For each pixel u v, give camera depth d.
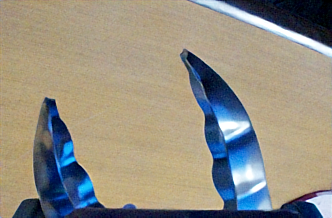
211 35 0.290
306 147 0.374
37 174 0.138
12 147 0.293
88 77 0.282
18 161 0.300
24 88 0.273
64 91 0.282
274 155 0.368
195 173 0.352
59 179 0.133
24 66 0.266
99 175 0.326
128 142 0.317
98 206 0.172
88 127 0.301
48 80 0.275
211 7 0.279
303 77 0.331
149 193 0.350
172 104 0.311
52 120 0.156
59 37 0.262
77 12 0.257
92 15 0.260
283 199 0.403
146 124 0.313
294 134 0.361
